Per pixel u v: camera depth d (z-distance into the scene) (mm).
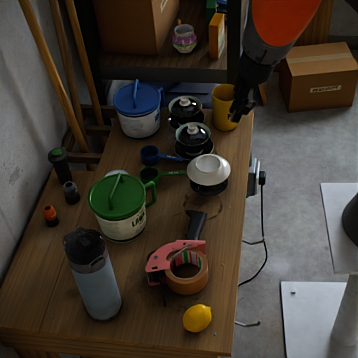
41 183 1492
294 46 3054
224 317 1157
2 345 1324
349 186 1614
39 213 1401
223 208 1368
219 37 1585
